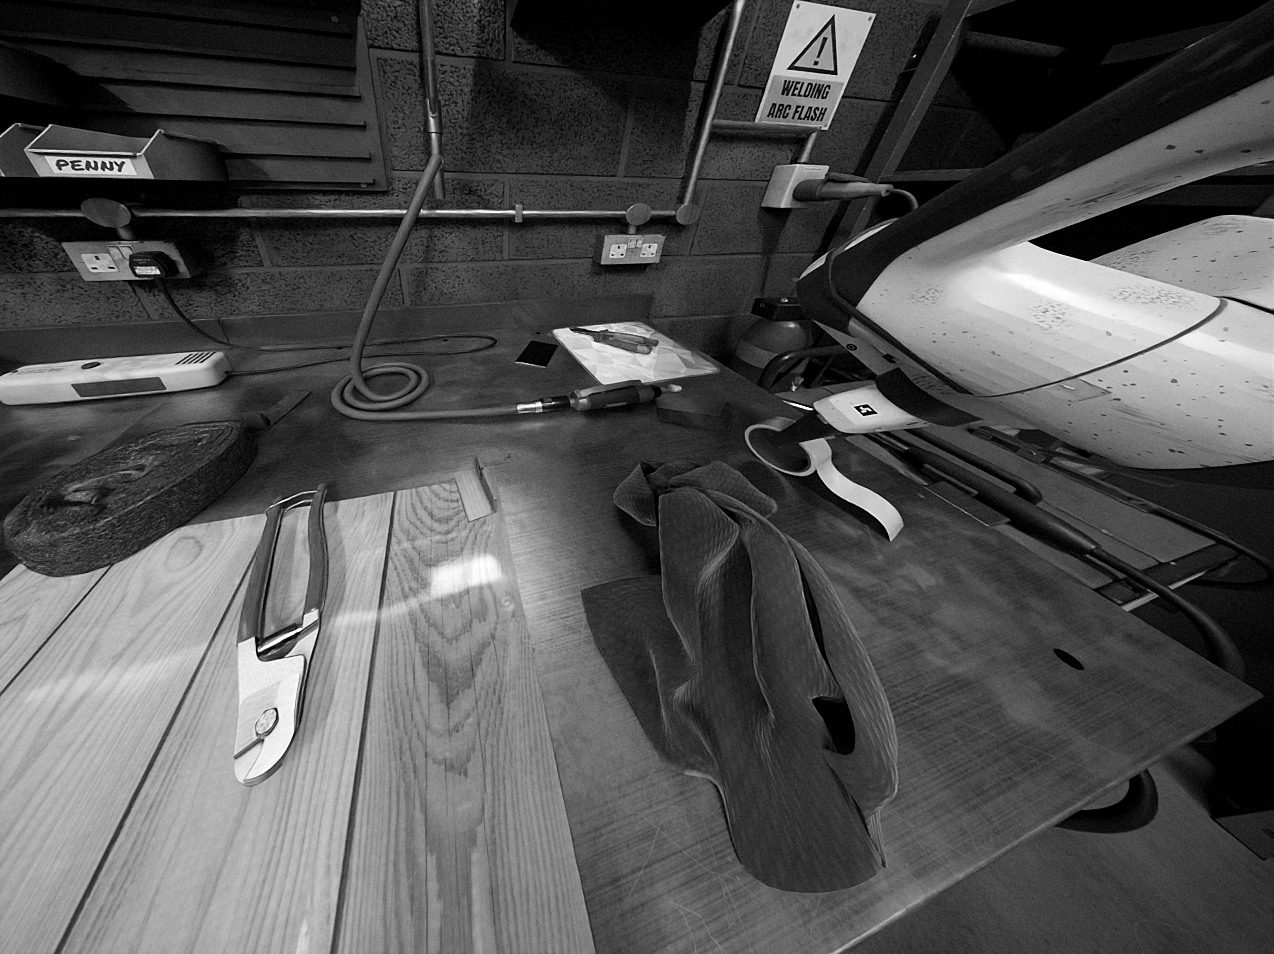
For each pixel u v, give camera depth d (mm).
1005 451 516
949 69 730
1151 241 173
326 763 185
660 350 679
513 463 393
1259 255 141
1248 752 628
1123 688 220
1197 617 304
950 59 652
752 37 616
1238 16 597
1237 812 548
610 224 730
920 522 330
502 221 677
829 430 307
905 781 184
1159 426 125
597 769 186
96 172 371
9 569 276
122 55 447
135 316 613
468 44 530
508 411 460
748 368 782
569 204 689
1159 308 130
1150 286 137
